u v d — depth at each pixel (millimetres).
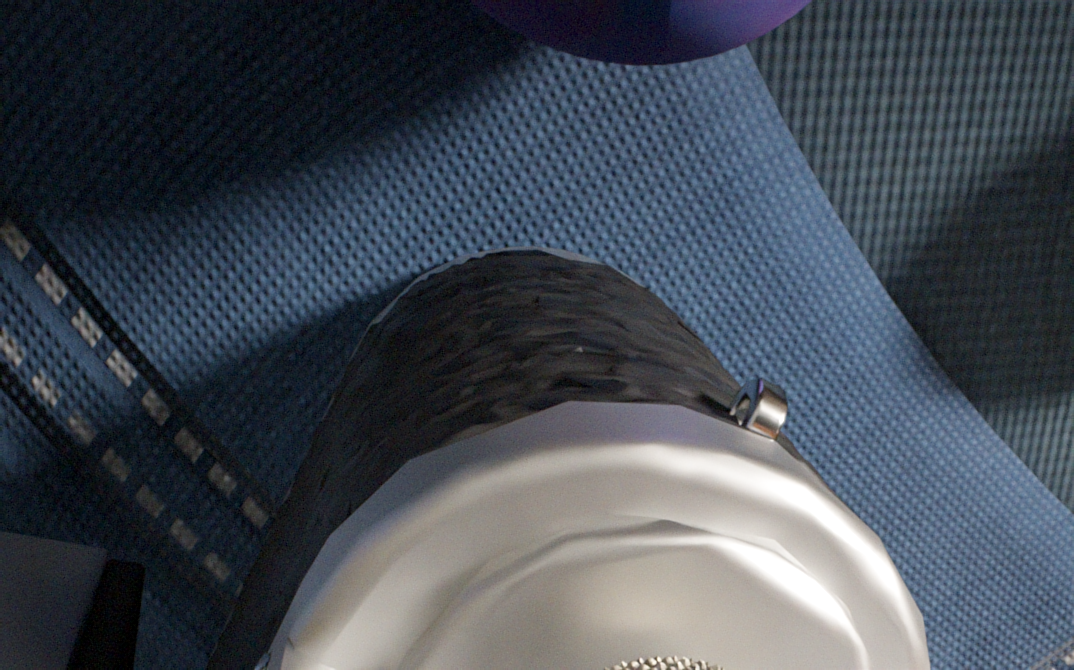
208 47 94
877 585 62
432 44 97
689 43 79
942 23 109
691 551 56
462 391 66
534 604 55
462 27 97
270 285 102
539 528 56
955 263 119
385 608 56
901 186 114
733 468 57
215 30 93
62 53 92
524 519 55
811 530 59
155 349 103
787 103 109
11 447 103
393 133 99
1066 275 122
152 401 105
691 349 81
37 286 99
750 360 115
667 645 58
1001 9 110
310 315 104
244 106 96
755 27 80
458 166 101
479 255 102
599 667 57
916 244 117
